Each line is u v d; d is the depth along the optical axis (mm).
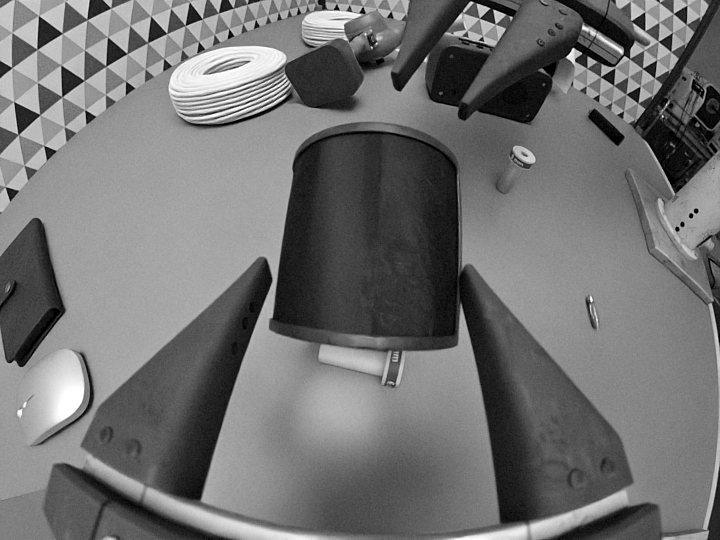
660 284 216
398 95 342
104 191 229
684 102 816
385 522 117
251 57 291
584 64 475
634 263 227
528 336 63
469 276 87
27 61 148
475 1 97
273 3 531
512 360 58
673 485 96
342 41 238
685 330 184
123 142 275
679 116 910
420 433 146
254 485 124
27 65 151
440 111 328
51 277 163
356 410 152
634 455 124
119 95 345
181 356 58
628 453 126
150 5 281
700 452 104
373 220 82
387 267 81
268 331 173
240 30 508
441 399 157
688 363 162
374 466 135
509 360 58
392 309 79
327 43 242
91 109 306
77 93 263
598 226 249
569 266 216
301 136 277
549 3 65
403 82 97
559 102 437
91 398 131
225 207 222
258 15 521
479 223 231
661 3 196
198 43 434
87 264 184
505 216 239
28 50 139
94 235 200
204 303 179
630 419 141
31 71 164
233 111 269
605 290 205
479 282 83
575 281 208
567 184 280
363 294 79
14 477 71
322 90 282
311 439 142
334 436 143
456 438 145
